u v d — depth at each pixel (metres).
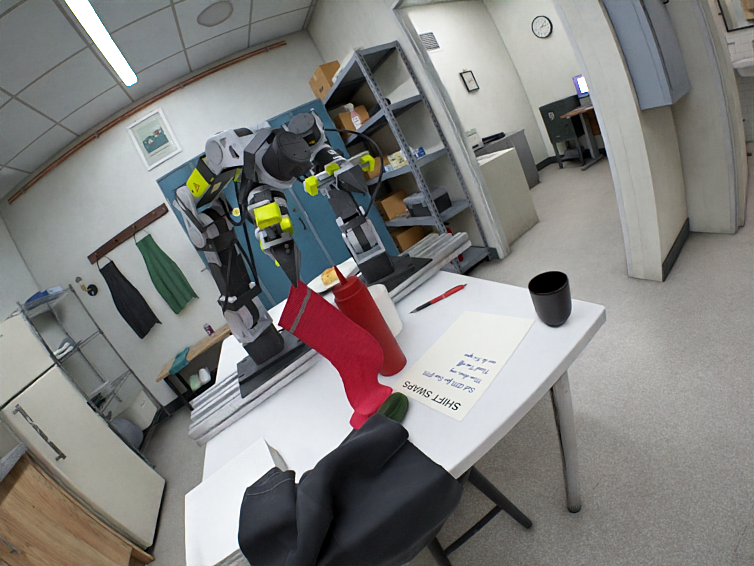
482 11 3.327
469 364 0.445
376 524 0.279
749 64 1.213
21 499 0.606
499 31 3.466
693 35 0.800
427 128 2.144
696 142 1.097
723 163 1.016
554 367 0.359
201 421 0.579
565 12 0.898
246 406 0.603
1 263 1.496
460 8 3.185
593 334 0.389
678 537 0.446
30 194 1.742
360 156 0.625
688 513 0.476
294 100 2.649
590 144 3.229
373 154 3.024
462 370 0.441
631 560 0.476
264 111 2.557
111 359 2.292
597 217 2.114
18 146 1.337
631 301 1.247
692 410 0.691
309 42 2.580
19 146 1.346
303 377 0.639
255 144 0.368
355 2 1.809
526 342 0.425
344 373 0.460
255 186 0.412
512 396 0.355
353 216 0.767
